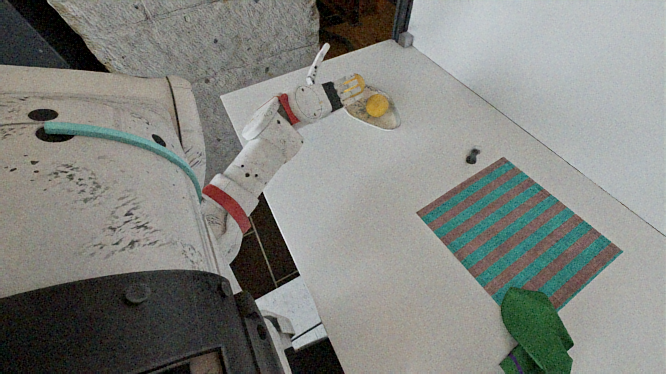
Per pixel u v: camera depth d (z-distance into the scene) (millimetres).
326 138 715
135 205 93
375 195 611
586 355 432
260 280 1206
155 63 926
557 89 604
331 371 548
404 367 429
